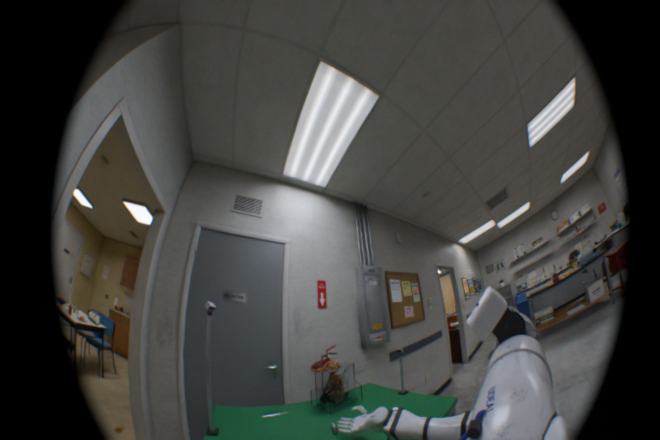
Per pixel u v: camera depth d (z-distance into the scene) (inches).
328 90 44.10
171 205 42.06
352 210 92.27
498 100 38.23
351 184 82.31
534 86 25.22
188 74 27.21
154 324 28.26
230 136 51.14
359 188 85.16
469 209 107.21
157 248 34.38
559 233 83.46
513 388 2.33
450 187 86.04
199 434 22.61
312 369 36.41
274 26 26.27
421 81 40.80
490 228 141.67
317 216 78.77
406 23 26.80
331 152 64.92
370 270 77.86
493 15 15.21
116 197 38.48
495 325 6.41
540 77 20.54
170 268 37.84
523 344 3.89
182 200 47.05
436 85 40.97
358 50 34.50
